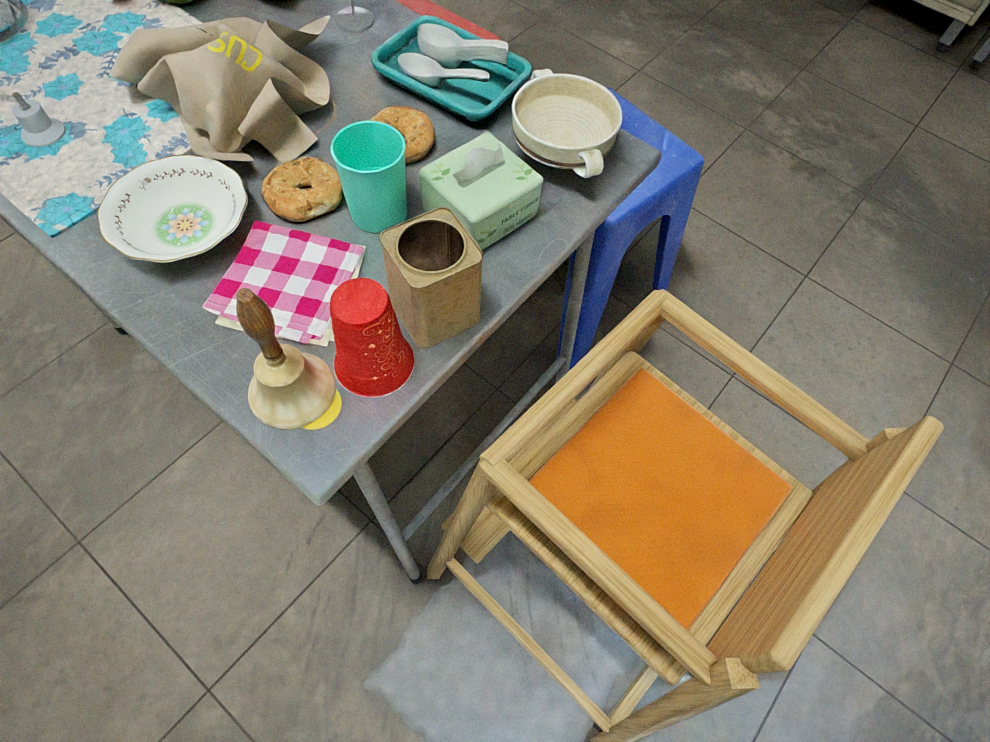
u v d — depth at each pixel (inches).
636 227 45.43
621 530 28.28
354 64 33.15
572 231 28.28
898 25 87.36
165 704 42.59
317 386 22.86
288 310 24.94
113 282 25.54
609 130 29.47
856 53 83.58
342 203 28.37
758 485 29.71
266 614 45.71
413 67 32.86
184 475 50.41
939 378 59.04
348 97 31.87
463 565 48.19
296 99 29.24
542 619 46.60
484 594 40.20
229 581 46.67
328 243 26.51
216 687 43.25
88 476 49.93
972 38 86.83
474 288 23.23
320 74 30.87
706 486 29.54
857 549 19.49
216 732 41.96
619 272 63.11
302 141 29.55
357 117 31.19
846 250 66.28
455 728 42.85
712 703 22.24
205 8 34.80
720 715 44.16
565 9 84.75
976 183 72.49
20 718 41.73
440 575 45.95
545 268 27.20
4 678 42.80
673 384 32.83
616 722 37.43
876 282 64.36
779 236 66.72
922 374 59.16
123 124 29.74
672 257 54.94
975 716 45.05
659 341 59.31
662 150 46.18
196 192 27.54
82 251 26.21
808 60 82.23
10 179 27.69
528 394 44.12
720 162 71.79
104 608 45.29
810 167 72.23
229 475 50.62
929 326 61.98
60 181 27.80
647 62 80.09
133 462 50.70
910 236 67.79
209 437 52.10
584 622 46.66
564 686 37.91
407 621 46.01
